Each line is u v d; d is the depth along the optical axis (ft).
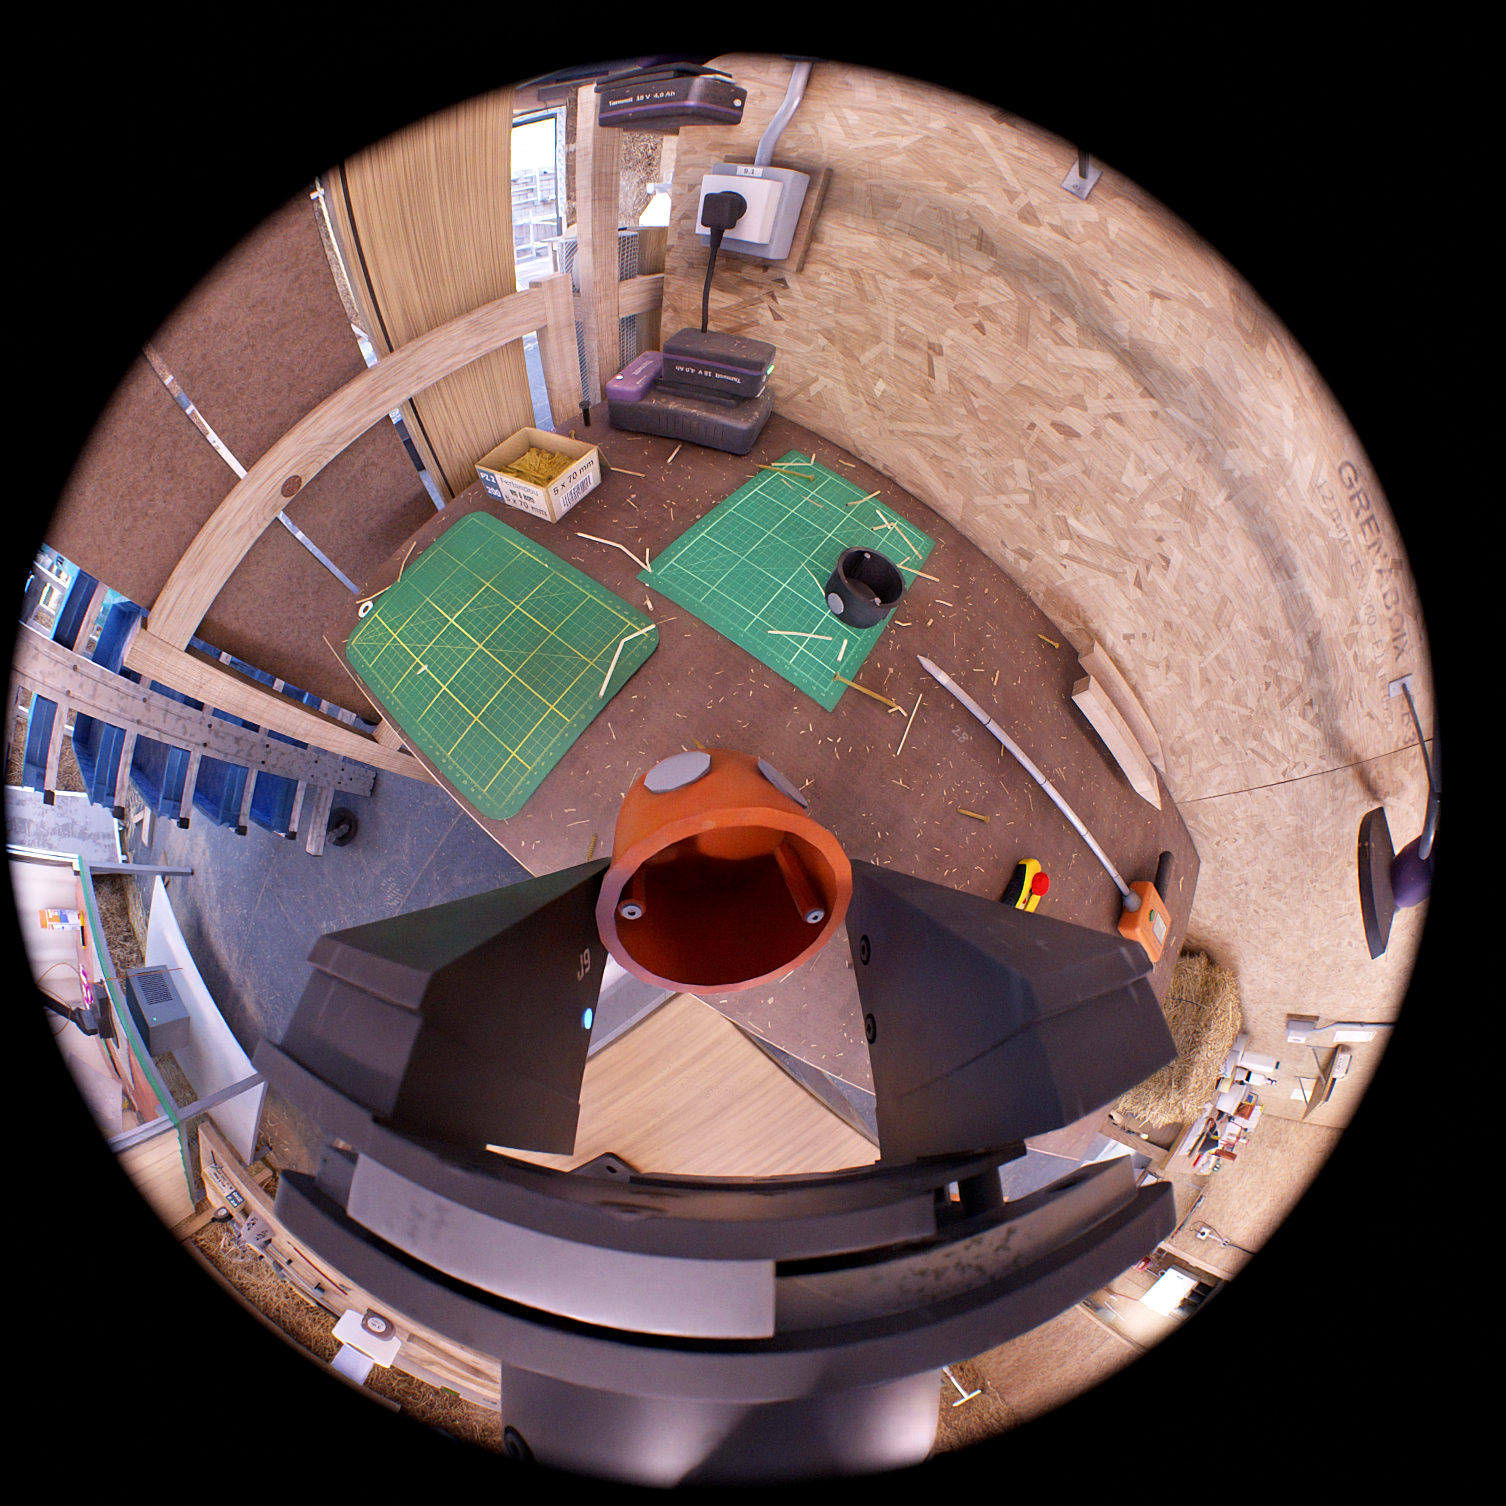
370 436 0.770
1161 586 0.843
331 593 1.121
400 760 2.073
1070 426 0.692
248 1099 1.404
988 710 1.230
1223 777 1.010
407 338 0.543
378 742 1.811
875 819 1.098
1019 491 1.061
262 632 0.859
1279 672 0.494
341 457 0.727
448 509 1.115
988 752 1.198
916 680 1.204
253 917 2.605
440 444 1.092
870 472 1.395
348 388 0.498
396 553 1.058
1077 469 0.805
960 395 0.885
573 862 0.974
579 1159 0.904
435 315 0.538
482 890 3.258
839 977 1.004
